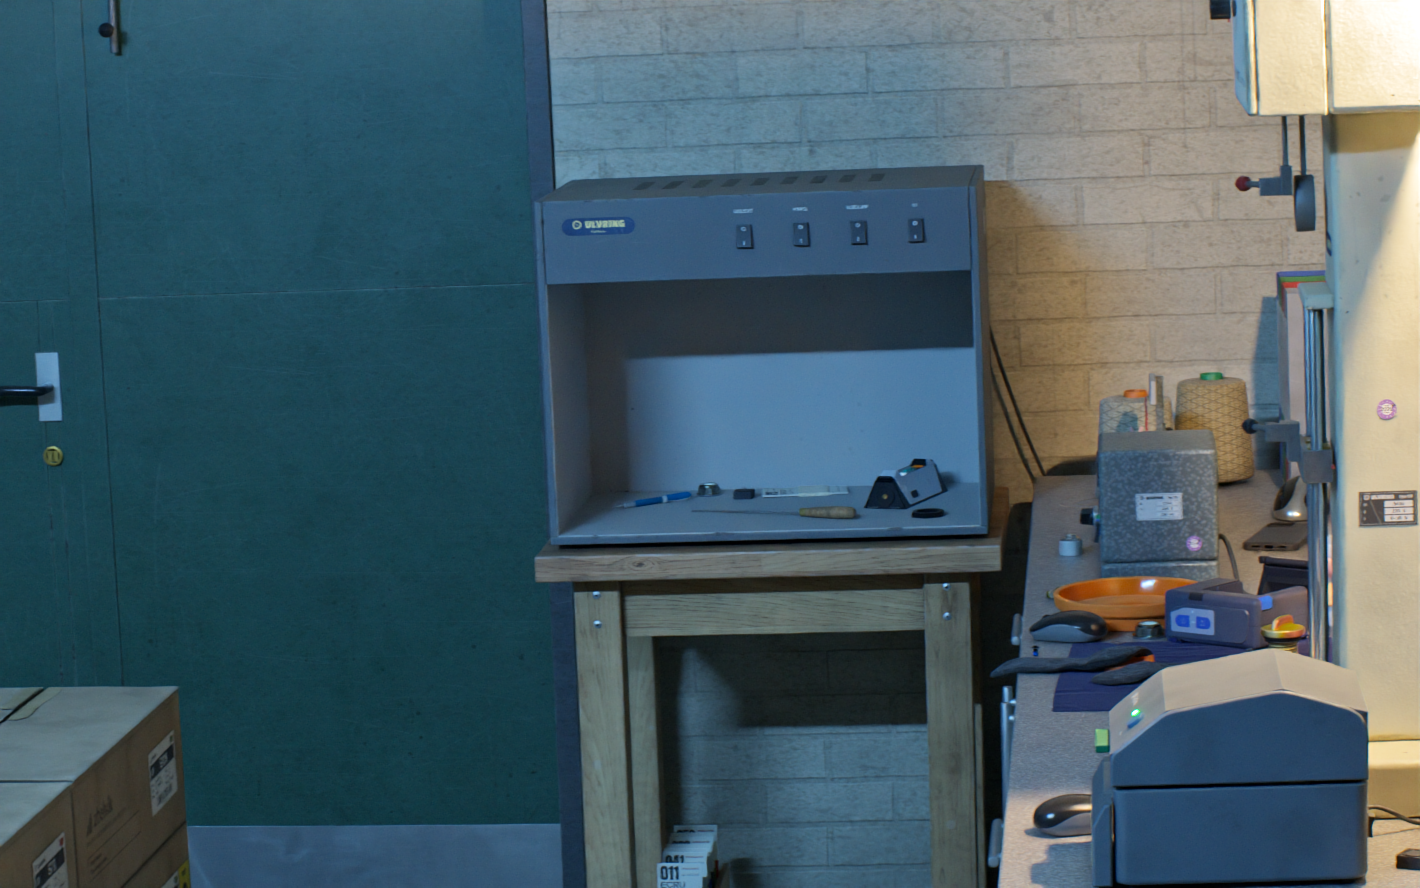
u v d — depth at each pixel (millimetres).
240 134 6450
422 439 6456
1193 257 6027
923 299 6010
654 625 5772
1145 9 5993
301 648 6540
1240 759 3442
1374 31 3591
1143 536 4894
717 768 6272
